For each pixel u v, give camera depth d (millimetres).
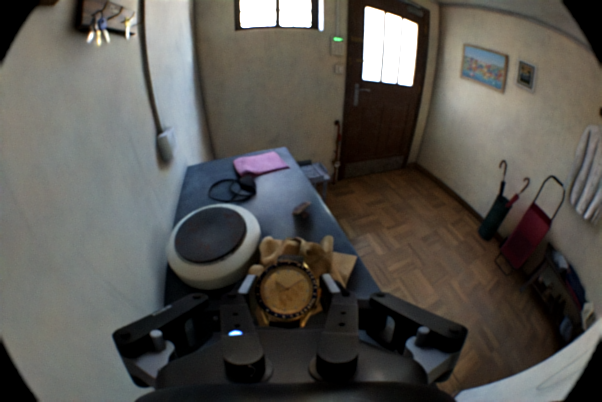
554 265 637
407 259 1439
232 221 413
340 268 395
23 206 55
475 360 704
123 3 157
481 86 1278
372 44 1459
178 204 574
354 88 1688
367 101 1810
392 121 2051
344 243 460
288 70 1431
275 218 528
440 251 1468
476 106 1433
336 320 67
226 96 1407
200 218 419
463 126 1682
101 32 137
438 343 52
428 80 1822
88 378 63
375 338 87
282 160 769
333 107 1754
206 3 880
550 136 701
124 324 181
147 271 305
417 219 1786
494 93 1164
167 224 465
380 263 1430
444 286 1208
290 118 1700
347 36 1348
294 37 1266
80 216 154
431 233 1635
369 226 1737
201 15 932
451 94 1687
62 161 122
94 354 96
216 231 393
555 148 676
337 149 1983
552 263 658
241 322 65
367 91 1741
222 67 1254
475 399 357
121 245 242
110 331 145
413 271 1348
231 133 1609
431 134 2176
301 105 1656
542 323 617
